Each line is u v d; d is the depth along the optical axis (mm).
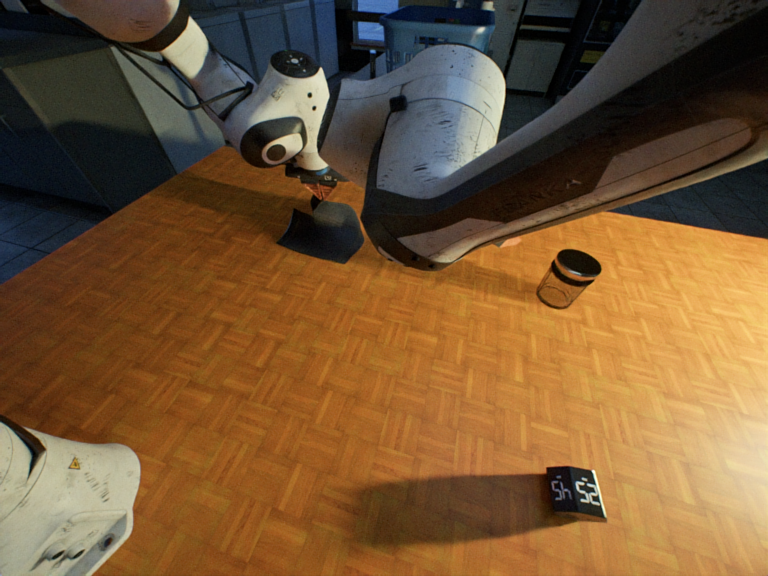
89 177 1844
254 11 2816
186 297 643
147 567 359
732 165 108
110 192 1977
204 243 764
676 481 435
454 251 216
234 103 419
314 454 446
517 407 502
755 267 761
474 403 504
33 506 299
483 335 598
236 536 380
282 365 542
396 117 227
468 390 520
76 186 1929
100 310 613
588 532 393
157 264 708
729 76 81
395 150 218
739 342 603
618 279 717
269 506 402
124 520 380
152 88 2082
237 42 2716
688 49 86
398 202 203
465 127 208
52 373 520
